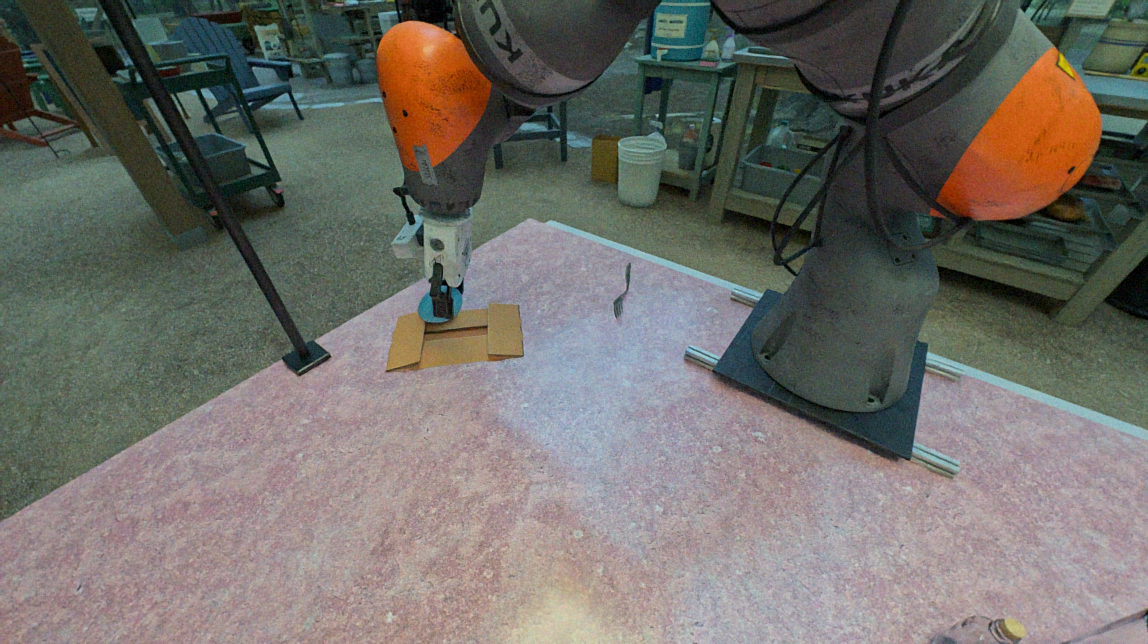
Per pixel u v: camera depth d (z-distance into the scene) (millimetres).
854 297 564
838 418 624
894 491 565
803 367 640
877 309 556
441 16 4624
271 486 577
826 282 587
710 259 2334
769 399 687
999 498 555
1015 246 1919
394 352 768
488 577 490
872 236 547
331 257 2379
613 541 520
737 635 445
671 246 2442
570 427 648
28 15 1741
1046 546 507
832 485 572
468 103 469
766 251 2395
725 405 678
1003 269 1933
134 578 488
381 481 582
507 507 553
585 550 512
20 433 1484
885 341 579
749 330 775
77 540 520
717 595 474
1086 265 1880
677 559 503
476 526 535
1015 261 1906
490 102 490
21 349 1820
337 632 449
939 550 506
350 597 474
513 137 3322
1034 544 509
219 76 2336
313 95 5415
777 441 626
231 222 581
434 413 670
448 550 513
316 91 5589
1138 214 1618
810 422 651
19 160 3713
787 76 2034
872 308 558
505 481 581
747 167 2403
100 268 2317
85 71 1904
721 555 506
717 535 524
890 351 590
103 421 1525
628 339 798
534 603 469
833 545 513
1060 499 552
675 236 2531
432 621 457
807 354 632
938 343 1811
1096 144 387
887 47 239
